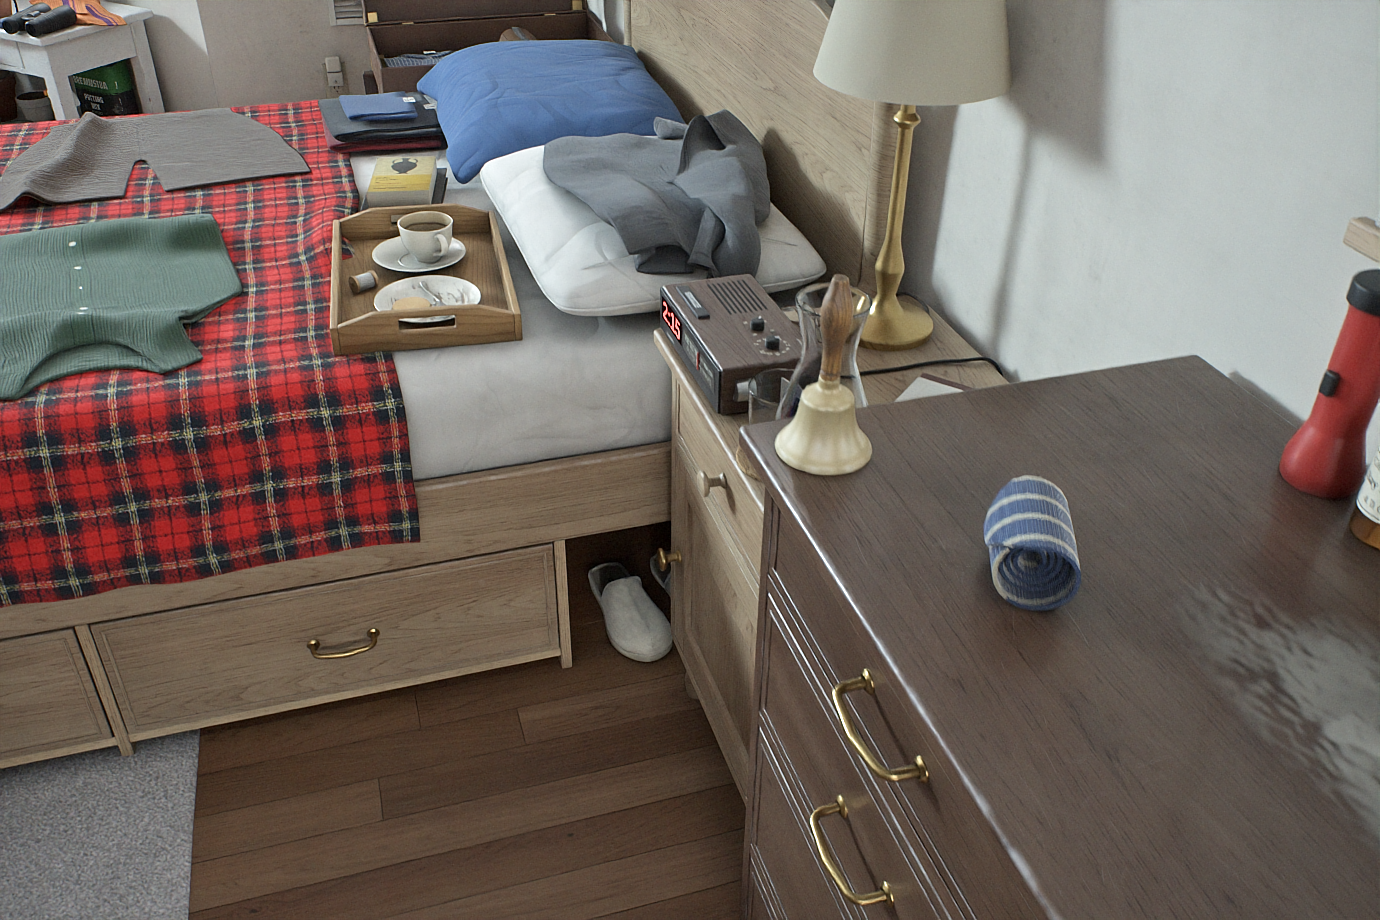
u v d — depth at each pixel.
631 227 1.722
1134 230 1.266
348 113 2.410
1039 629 0.826
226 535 1.643
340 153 2.383
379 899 1.627
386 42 3.148
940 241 1.679
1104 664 0.798
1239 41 1.082
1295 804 0.702
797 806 1.129
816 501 0.949
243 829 1.721
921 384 1.487
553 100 2.312
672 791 1.789
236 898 1.626
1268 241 1.086
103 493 1.583
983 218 1.558
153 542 1.617
